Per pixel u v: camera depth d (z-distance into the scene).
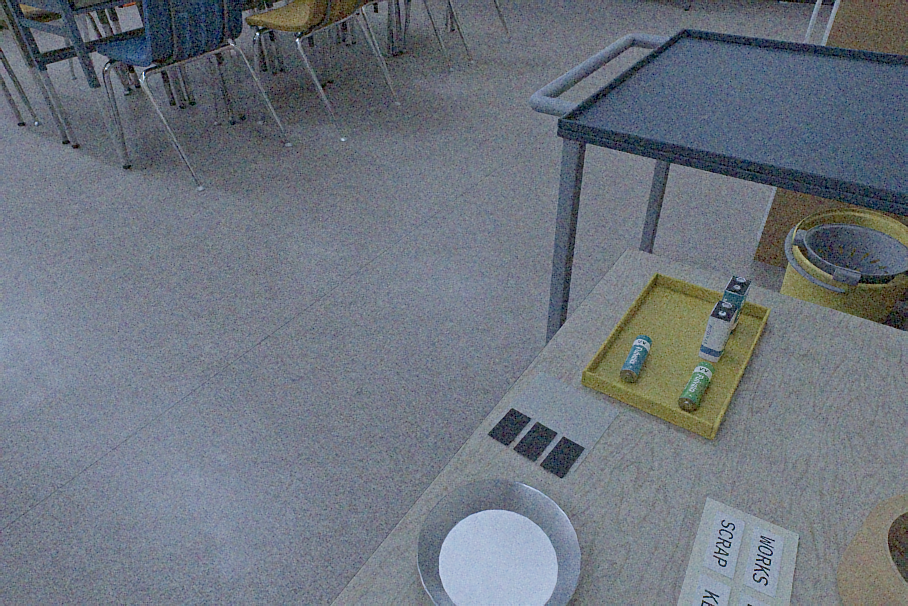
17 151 2.714
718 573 0.395
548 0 4.651
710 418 0.492
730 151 0.712
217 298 1.857
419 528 0.425
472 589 0.389
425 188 2.374
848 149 0.707
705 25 4.012
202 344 1.695
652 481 0.451
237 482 1.340
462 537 0.417
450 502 0.424
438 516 0.417
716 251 1.991
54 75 3.507
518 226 2.140
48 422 1.489
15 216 2.269
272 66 3.438
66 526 1.270
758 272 1.896
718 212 2.181
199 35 2.271
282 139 2.765
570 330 0.583
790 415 0.496
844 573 0.381
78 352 1.682
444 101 3.087
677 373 0.531
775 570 0.396
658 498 0.439
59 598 1.154
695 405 0.489
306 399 1.525
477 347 1.659
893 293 1.440
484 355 1.634
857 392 0.514
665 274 0.649
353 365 1.616
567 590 0.375
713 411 0.497
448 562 0.403
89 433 1.459
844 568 0.383
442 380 1.565
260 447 1.413
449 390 1.538
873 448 0.470
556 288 0.926
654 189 1.217
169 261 2.018
